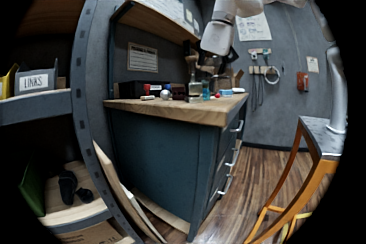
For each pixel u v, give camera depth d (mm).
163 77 1095
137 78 866
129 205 231
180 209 380
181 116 282
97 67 609
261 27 1181
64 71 441
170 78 1177
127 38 748
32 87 129
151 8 555
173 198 395
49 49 329
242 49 1492
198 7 1682
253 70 1429
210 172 271
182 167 340
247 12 225
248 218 454
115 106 524
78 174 382
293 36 848
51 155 369
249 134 1596
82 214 179
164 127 367
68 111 194
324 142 90
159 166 415
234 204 650
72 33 406
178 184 363
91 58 567
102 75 644
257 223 312
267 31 1136
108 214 243
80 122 218
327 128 123
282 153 1138
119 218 273
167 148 371
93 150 244
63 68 433
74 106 206
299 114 1006
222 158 354
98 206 244
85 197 246
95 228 217
